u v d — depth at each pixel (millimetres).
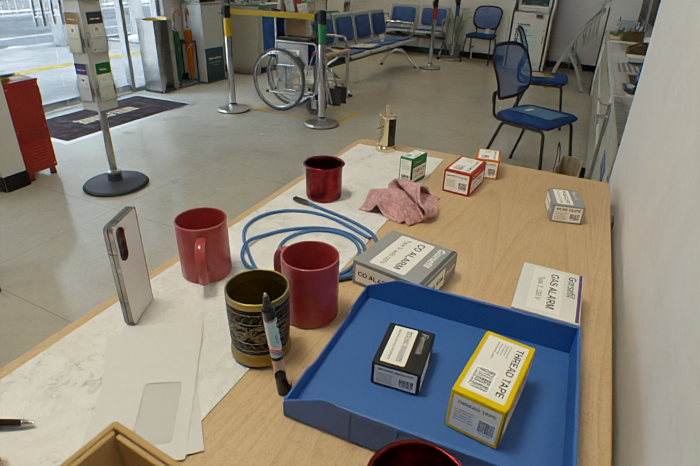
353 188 1112
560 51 7731
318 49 4070
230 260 784
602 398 575
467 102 5371
